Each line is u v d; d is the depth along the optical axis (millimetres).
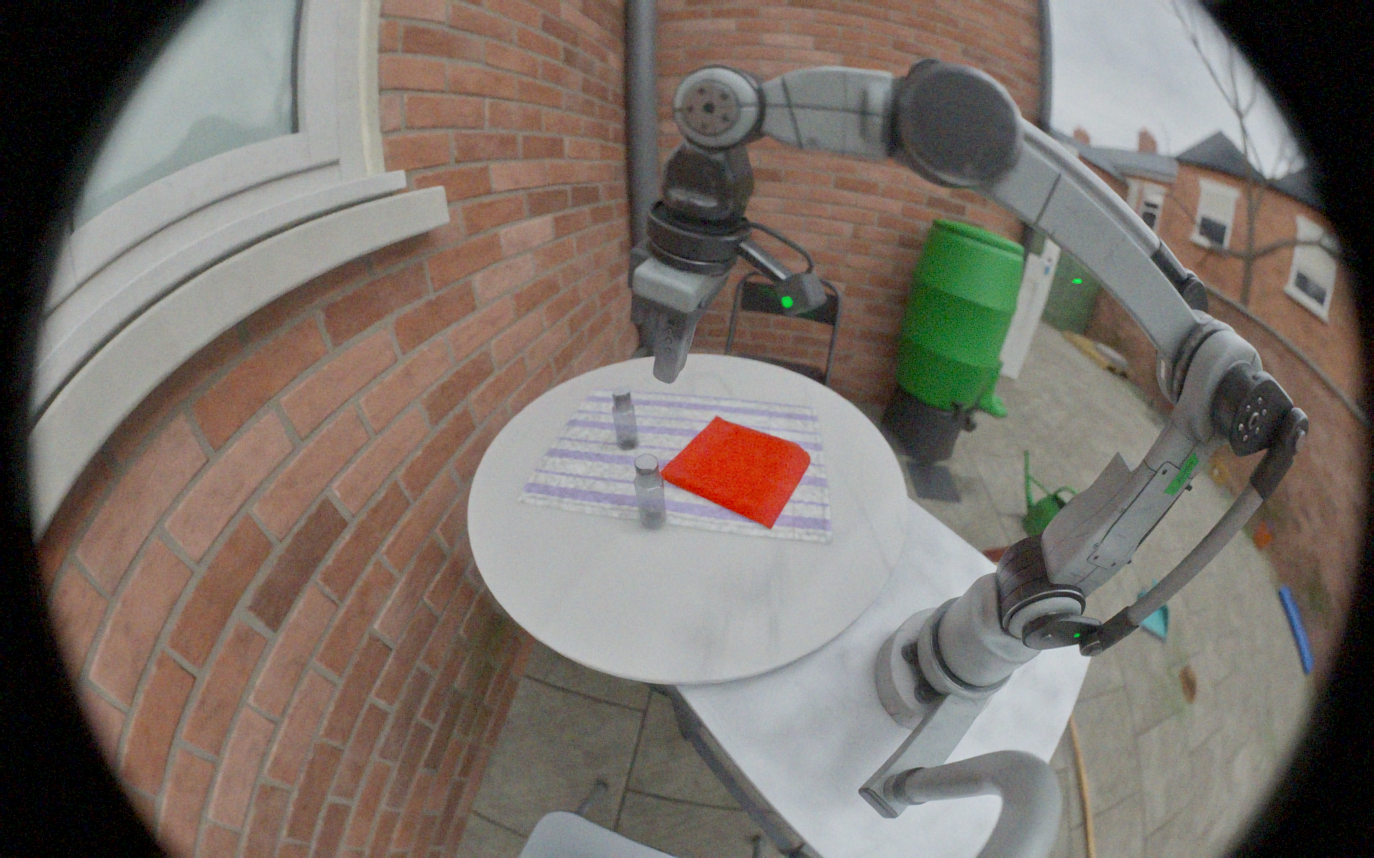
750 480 520
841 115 103
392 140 314
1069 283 3510
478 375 686
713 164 139
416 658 516
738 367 807
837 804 239
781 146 1279
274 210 174
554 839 322
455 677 622
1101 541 140
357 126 271
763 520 464
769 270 175
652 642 354
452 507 646
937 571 444
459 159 464
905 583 435
